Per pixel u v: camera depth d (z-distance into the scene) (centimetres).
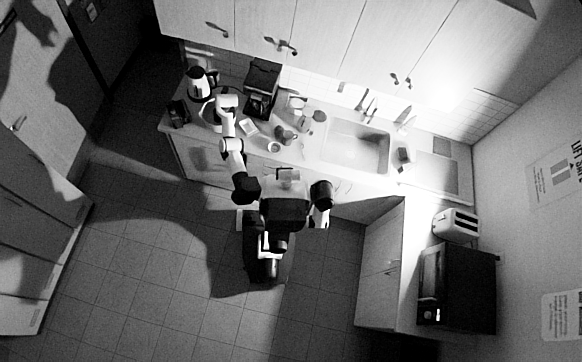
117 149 288.1
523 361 134.8
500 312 162.3
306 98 223.6
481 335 171.3
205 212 276.0
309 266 269.9
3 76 158.0
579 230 125.3
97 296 233.7
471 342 172.6
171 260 254.8
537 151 165.2
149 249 255.6
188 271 253.3
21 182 165.2
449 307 151.7
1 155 145.0
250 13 141.8
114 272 243.5
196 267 255.5
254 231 258.2
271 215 147.0
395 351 204.3
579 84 139.3
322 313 255.2
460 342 171.8
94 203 261.1
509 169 186.8
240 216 258.6
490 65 135.2
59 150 231.2
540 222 151.6
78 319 224.2
